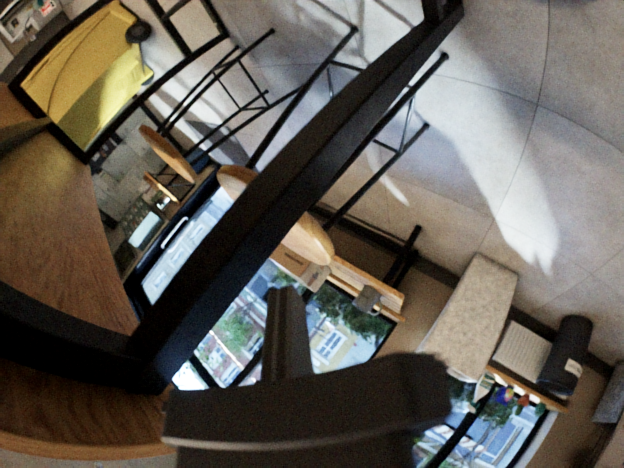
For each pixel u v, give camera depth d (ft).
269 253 0.692
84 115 4.396
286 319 0.367
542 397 2.532
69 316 0.401
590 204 1.373
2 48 3.199
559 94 1.050
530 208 2.219
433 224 4.151
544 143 1.525
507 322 3.923
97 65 3.590
